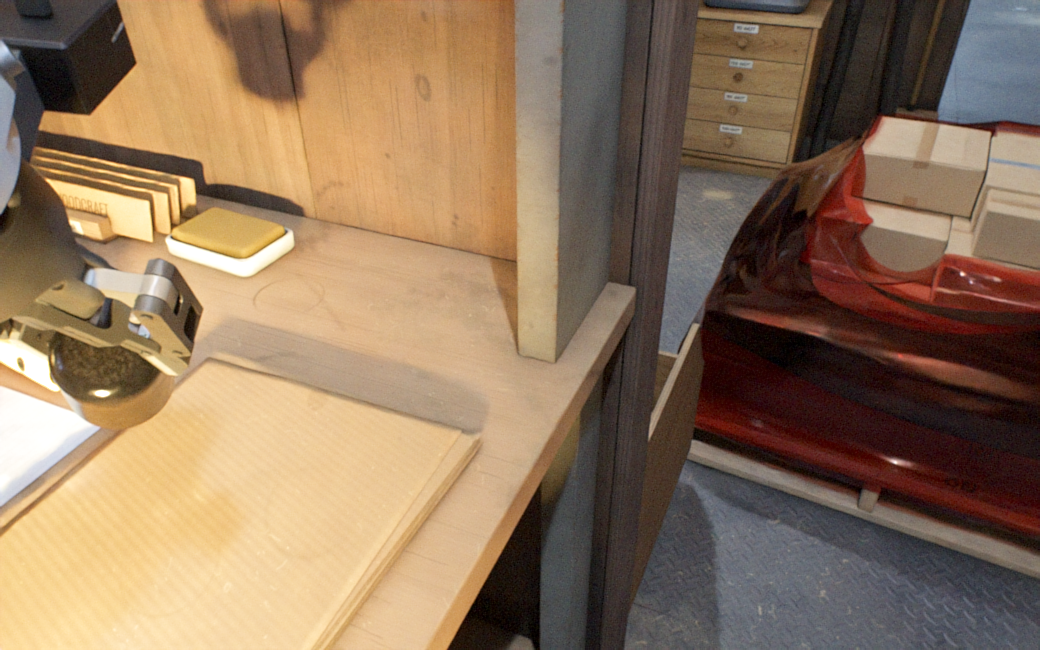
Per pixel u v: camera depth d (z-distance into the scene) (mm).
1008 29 4755
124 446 631
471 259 891
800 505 1714
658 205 795
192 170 1023
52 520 569
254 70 895
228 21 873
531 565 1178
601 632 1196
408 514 570
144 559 539
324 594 514
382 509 574
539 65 581
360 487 592
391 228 937
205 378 701
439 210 894
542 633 1101
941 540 1613
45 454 641
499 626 1303
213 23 883
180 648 484
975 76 4049
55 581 525
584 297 772
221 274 871
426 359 740
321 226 961
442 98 815
